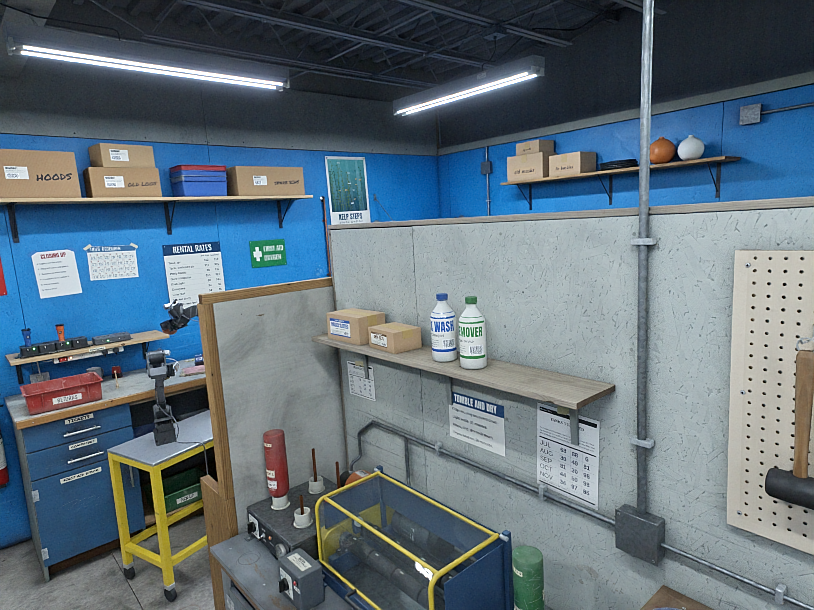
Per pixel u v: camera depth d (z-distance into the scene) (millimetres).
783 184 3226
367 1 3555
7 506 3285
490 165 4817
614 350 1379
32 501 2908
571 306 1456
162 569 2700
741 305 1122
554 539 1622
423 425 2021
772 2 3282
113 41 2387
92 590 2854
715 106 3434
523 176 4325
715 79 3568
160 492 2636
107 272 3516
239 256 4086
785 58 3276
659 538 1330
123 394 3124
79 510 3001
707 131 3487
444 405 1911
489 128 5015
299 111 4318
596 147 4066
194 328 3910
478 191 5005
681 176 3642
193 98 3781
